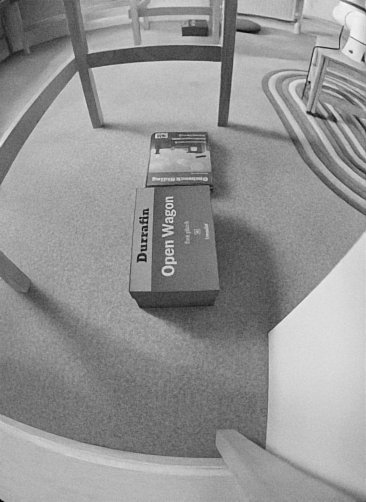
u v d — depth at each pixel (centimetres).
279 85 129.2
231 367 63.6
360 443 19.4
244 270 76.2
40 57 182.5
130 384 61.7
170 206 72.1
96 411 57.9
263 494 15.4
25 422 54.3
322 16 300.2
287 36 194.1
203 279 62.1
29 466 28.3
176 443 54.2
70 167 98.1
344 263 31.7
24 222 86.0
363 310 26.0
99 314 70.6
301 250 78.9
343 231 82.1
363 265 26.9
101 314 70.6
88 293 73.5
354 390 24.4
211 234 67.8
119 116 113.7
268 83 130.5
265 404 58.4
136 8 124.0
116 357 65.0
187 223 69.4
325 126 111.0
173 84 128.0
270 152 99.9
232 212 85.8
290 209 86.4
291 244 80.0
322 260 77.2
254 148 100.9
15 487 18.6
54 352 65.1
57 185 93.7
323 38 102.0
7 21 177.6
